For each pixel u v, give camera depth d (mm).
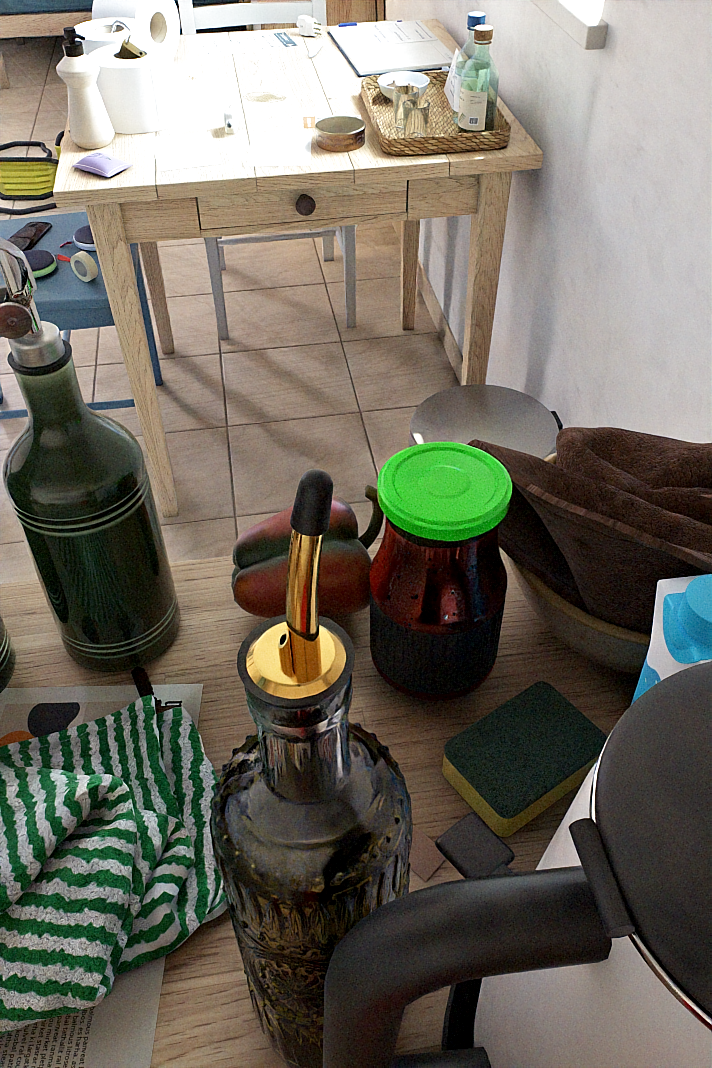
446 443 464
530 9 1544
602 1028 245
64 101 3906
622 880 225
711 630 375
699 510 515
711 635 376
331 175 1468
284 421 2227
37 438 449
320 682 231
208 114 1656
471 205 1598
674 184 1123
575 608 483
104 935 392
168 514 1973
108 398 2310
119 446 466
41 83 4077
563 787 471
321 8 2343
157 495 2033
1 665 528
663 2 1102
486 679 537
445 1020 383
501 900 232
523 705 493
